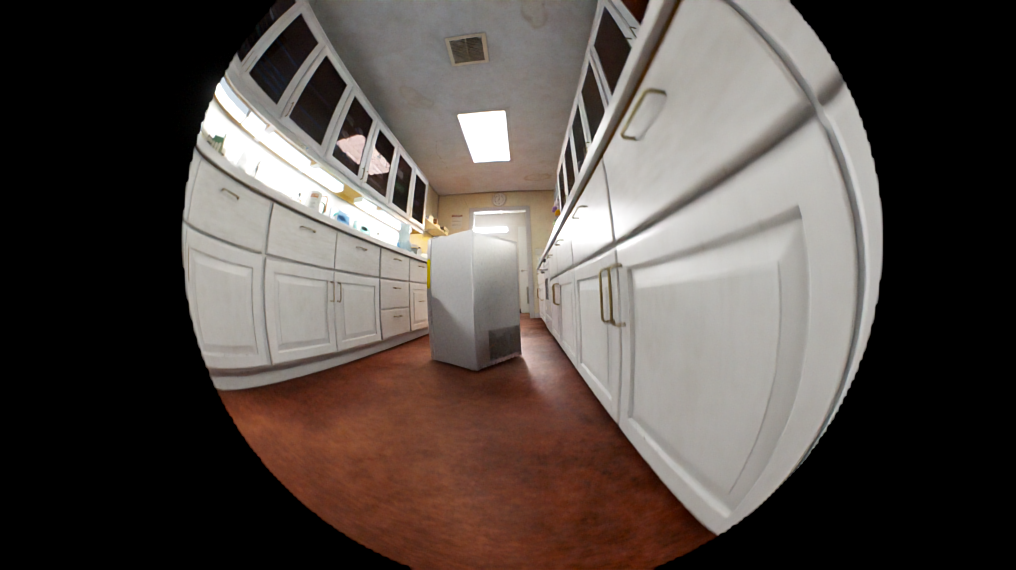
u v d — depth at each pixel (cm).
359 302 128.9
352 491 18.4
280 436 19.7
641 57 29.7
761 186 14.6
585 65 156.8
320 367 85.4
